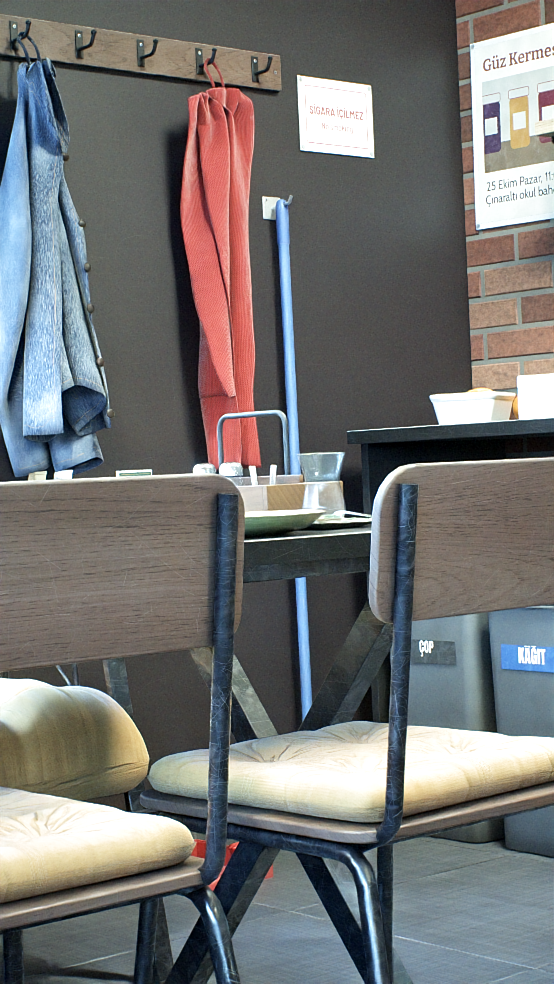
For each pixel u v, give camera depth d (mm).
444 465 1848
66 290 3501
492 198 4367
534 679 3740
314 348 4121
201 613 1661
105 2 3762
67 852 1633
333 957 3053
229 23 3977
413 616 1841
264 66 4017
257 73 3986
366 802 1870
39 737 2770
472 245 4431
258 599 4000
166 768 2096
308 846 1903
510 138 4315
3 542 1514
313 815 1933
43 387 3457
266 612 4014
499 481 1904
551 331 4251
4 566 1518
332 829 1868
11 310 3464
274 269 4048
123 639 1606
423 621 3973
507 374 4363
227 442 3845
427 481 1834
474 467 1877
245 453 3902
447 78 4418
